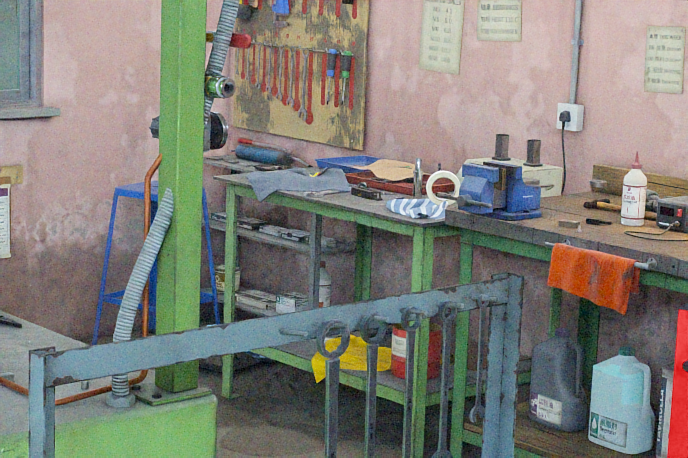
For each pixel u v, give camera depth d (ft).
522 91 18.164
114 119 21.050
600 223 15.268
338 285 20.872
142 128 21.370
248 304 21.264
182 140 6.236
